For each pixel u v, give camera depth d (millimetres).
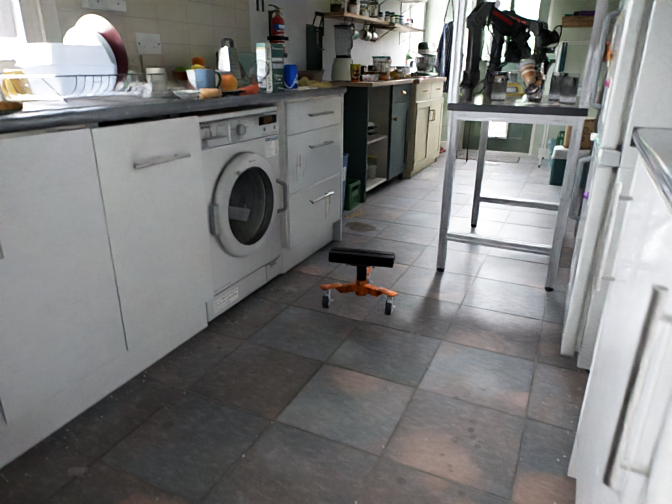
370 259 2178
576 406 1604
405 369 1793
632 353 734
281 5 3170
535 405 1608
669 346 535
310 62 3547
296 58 3434
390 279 2539
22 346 1292
